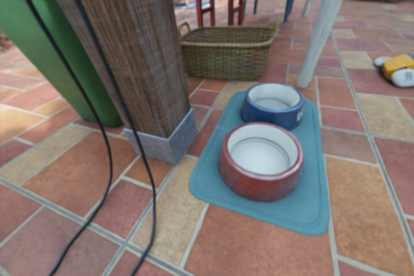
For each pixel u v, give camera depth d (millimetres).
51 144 516
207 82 736
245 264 272
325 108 548
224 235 304
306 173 380
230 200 347
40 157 479
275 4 2125
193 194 363
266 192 321
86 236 320
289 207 329
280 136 398
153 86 287
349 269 260
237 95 638
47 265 292
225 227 314
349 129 473
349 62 778
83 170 435
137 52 245
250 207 334
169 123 359
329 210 323
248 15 1755
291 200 339
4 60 1180
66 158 469
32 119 623
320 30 518
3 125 608
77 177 420
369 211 316
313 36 539
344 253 274
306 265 266
